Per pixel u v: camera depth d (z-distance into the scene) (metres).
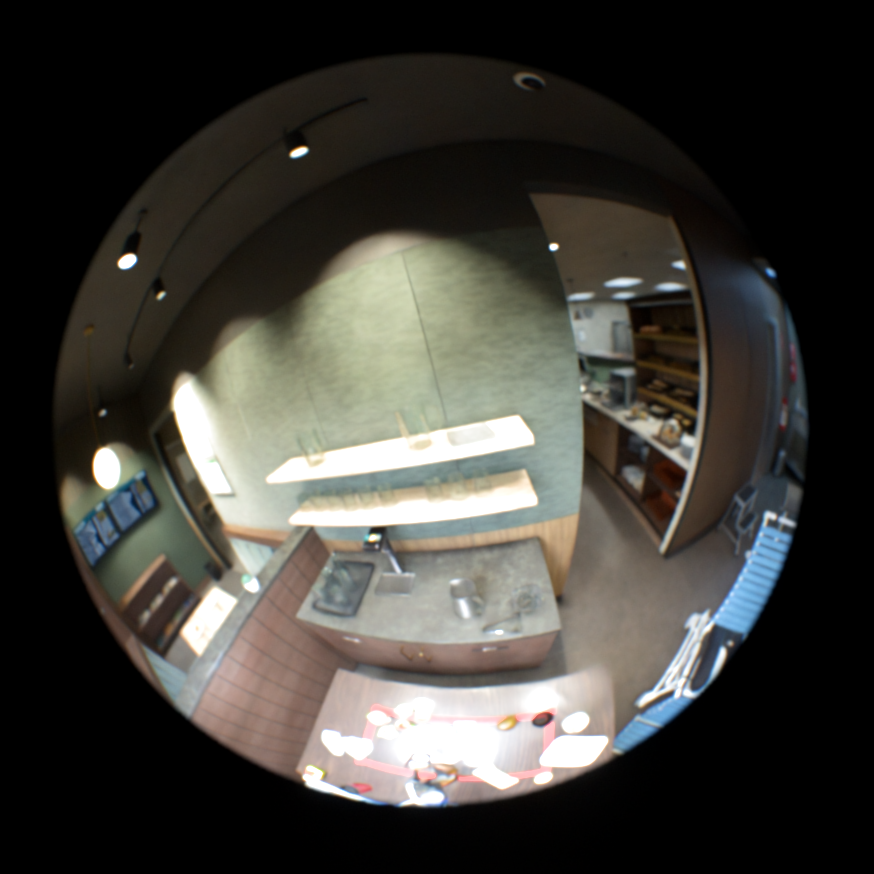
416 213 0.702
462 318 0.848
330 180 0.627
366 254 0.792
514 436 0.767
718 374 0.633
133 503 1.124
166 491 1.791
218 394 1.142
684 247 0.463
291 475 0.943
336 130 0.293
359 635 0.804
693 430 1.274
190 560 1.819
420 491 1.084
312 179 0.567
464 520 1.172
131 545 0.868
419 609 0.904
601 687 0.319
